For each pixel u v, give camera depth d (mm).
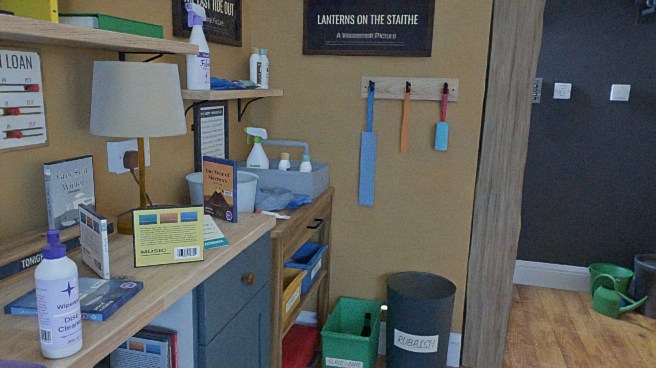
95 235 981
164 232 1049
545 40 2942
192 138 1804
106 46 1144
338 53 2122
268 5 2180
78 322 720
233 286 1256
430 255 2213
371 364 2096
